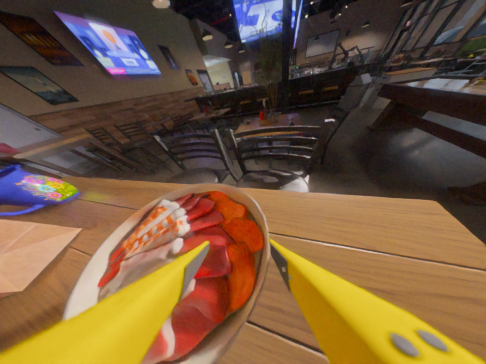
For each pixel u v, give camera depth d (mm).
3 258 162
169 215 141
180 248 110
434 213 148
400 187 1154
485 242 755
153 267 104
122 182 347
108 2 2993
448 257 116
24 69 2096
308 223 165
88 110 2798
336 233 149
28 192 257
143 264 103
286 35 1627
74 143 1451
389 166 1387
